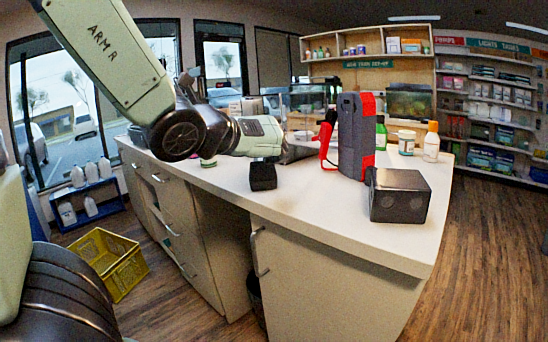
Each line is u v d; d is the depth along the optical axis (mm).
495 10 1866
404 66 1892
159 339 914
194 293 1274
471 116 2265
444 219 320
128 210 2396
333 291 413
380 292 332
